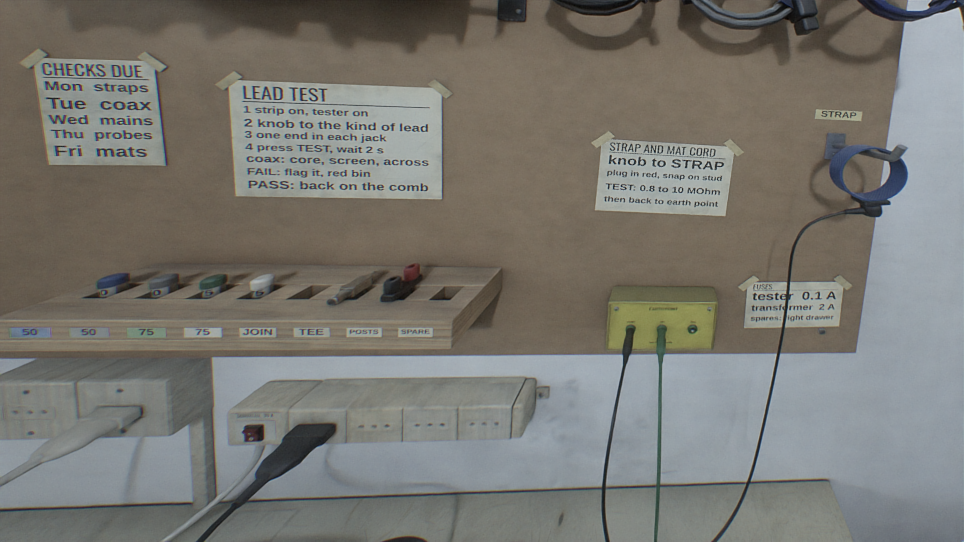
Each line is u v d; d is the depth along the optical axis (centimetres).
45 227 28.4
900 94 34.6
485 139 30.3
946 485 40.0
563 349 32.9
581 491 36.0
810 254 33.7
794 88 31.9
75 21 27.0
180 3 27.4
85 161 28.0
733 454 37.5
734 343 34.1
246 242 29.7
